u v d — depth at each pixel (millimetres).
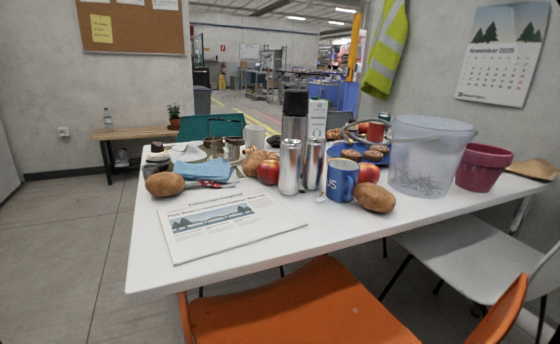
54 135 2278
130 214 1885
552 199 1012
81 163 2439
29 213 1833
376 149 1031
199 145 1082
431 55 1419
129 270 425
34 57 2039
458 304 1247
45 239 1576
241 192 690
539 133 1031
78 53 2145
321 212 624
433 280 1392
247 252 480
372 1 1755
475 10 1193
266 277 1377
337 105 4994
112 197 2107
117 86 2339
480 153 705
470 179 750
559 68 944
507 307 334
